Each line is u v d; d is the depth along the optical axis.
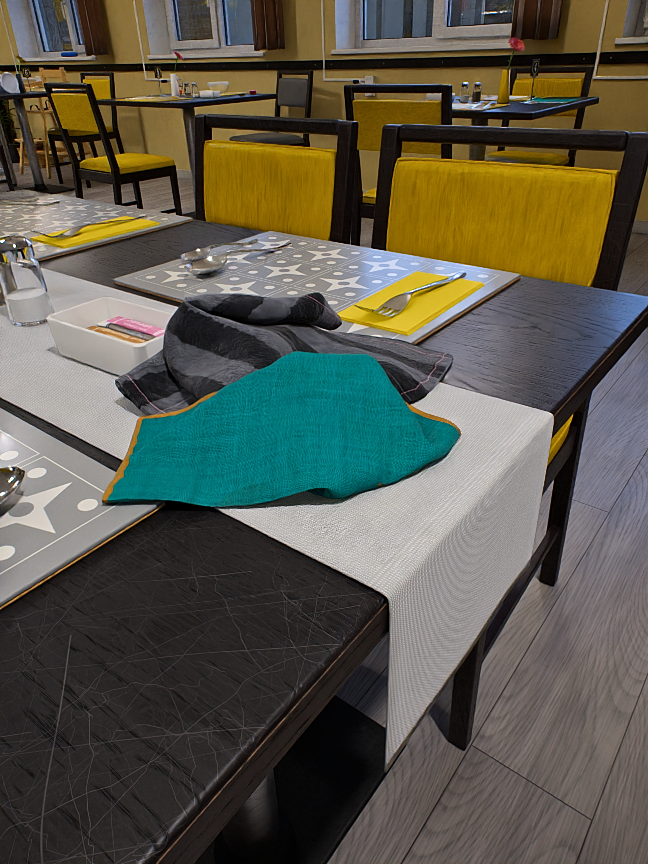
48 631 0.289
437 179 1.076
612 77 3.478
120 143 5.636
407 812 0.937
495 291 0.663
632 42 3.355
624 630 1.214
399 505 0.358
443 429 0.410
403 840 0.905
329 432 0.383
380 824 0.924
